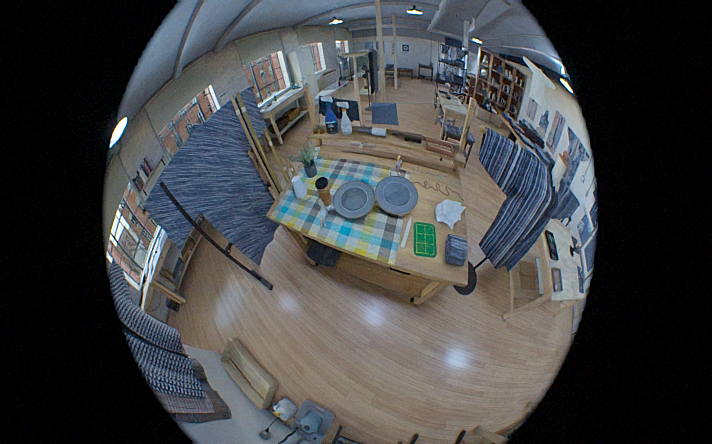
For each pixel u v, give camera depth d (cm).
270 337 123.8
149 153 75.6
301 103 444.9
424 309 123.7
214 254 191.7
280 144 347.7
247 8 76.2
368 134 105.2
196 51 79.9
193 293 150.8
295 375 101.6
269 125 365.9
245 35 175.6
